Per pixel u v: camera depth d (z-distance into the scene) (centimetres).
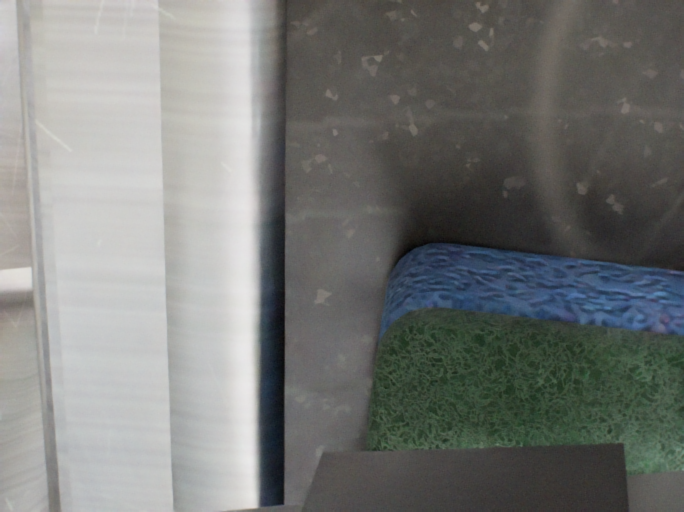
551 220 24.8
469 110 24.2
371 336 25.9
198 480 26.8
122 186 24.9
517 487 6.6
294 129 24.6
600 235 24.9
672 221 24.7
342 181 24.9
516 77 24.0
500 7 23.6
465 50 23.9
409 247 25.2
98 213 25.1
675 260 24.9
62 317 25.9
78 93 24.3
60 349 26.2
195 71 23.9
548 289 23.8
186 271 25.3
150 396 26.4
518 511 6.4
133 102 24.3
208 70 23.9
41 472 36.9
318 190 25.0
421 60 24.0
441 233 25.1
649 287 24.1
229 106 24.1
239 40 23.6
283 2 23.7
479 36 23.8
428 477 6.8
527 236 25.0
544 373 22.5
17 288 45.1
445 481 6.7
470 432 23.0
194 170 24.5
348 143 24.6
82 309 25.8
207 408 26.2
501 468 6.8
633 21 23.5
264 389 26.0
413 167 24.7
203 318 25.5
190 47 23.8
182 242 25.1
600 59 23.7
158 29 23.8
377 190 24.9
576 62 23.8
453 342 22.5
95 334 26.0
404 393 22.8
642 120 24.1
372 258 25.3
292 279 25.6
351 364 26.1
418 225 25.1
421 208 24.9
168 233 25.1
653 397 22.5
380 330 23.8
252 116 24.1
